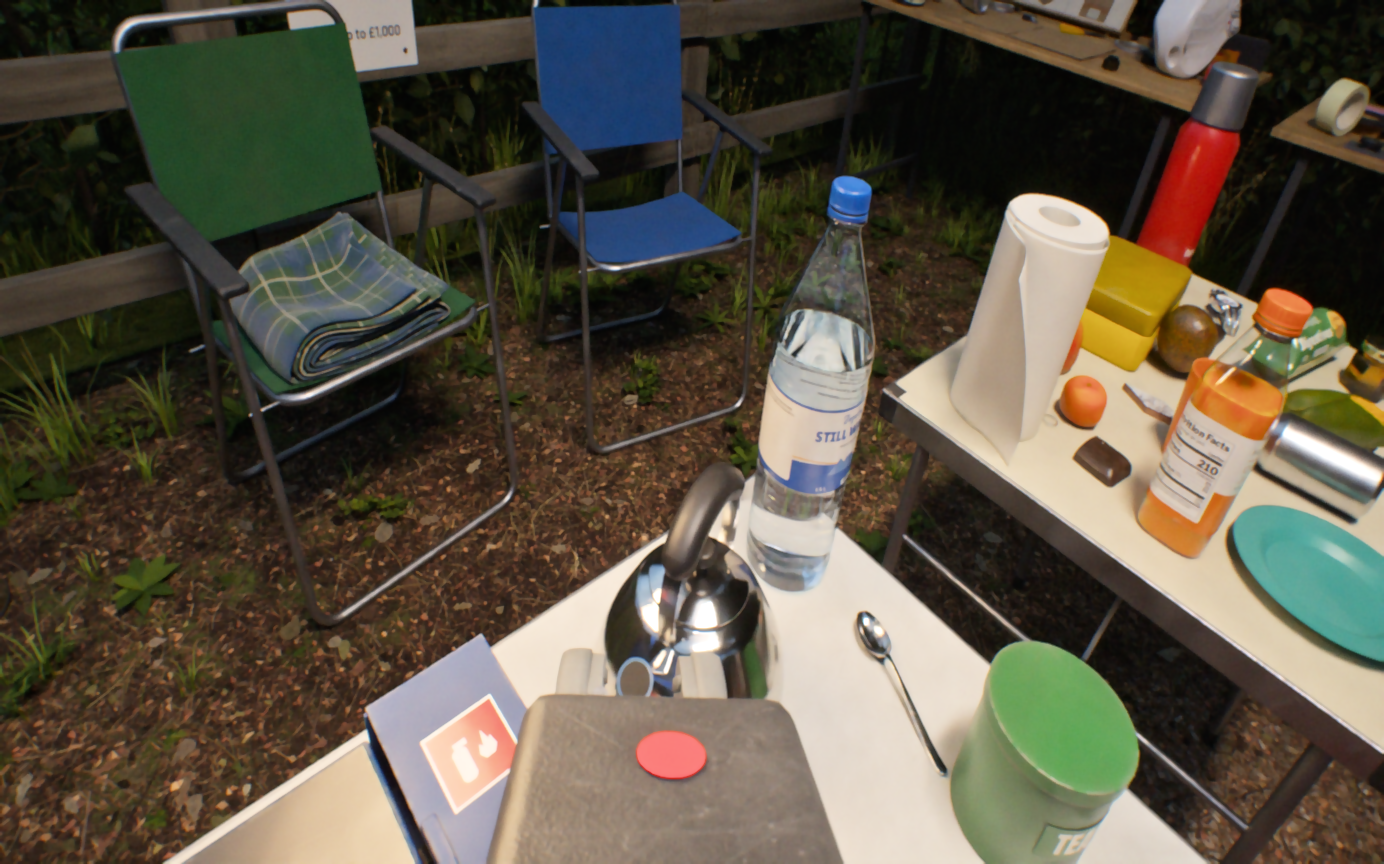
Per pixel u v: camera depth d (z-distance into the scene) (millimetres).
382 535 1685
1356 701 684
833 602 704
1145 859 557
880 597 715
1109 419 977
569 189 2391
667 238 1950
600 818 63
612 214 2074
